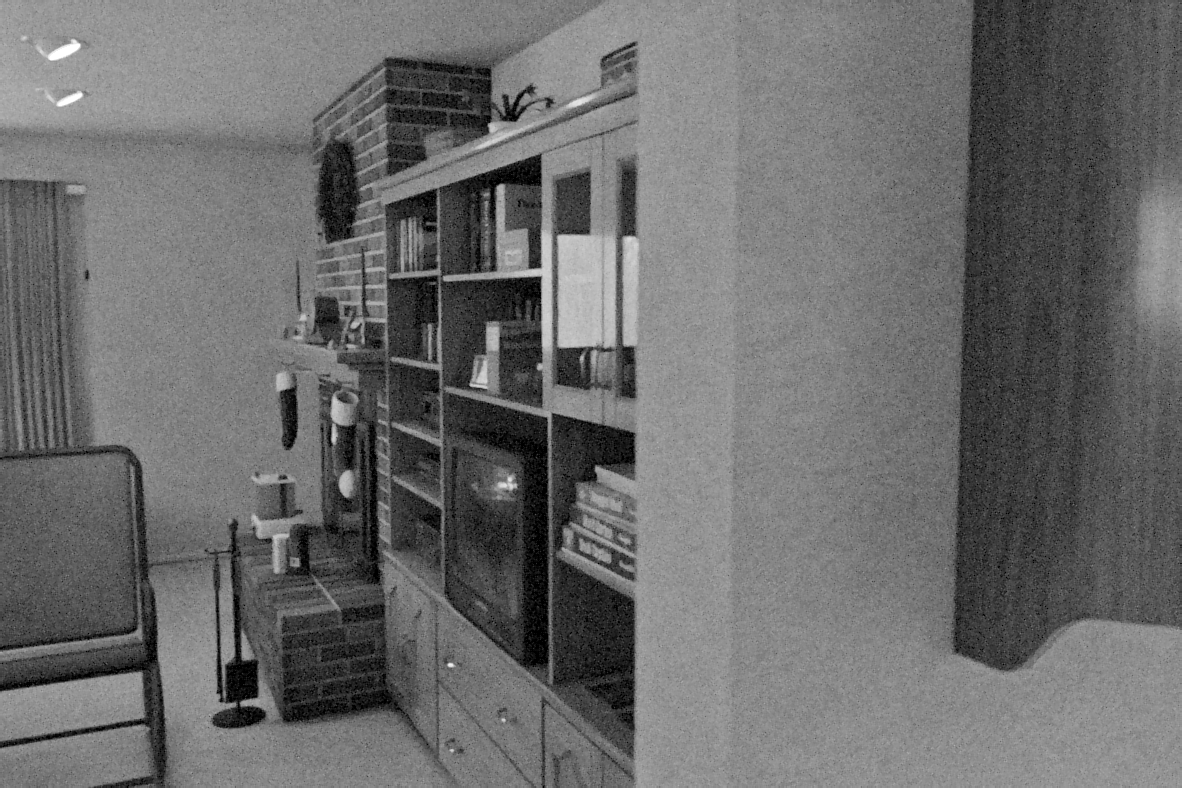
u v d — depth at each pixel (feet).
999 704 2.388
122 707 12.762
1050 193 2.019
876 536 2.182
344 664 12.545
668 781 2.281
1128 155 1.865
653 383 2.274
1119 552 1.912
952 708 2.321
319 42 11.676
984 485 2.198
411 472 12.501
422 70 12.594
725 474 2.026
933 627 2.276
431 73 12.646
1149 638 2.612
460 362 10.465
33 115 16.263
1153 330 1.834
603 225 6.823
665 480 2.242
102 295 18.999
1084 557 1.981
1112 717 2.572
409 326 12.350
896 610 2.223
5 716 12.485
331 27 11.036
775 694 2.094
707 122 2.037
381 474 13.292
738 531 2.022
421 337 12.039
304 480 20.895
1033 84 2.046
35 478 11.758
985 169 2.163
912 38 2.121
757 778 2.090
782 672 2.098
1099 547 1.950
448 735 10.372
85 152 18.696
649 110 2.244
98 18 10.686
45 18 10.686
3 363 18.024
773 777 2.109
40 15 10.574
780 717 2.105
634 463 7.987
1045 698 2.456
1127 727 2.601
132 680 13.671
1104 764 2.572
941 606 2.281
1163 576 1.835
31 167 18.336
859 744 2.206
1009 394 2.129
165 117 16.439
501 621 8.868
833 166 2.057
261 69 13.036
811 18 2.006
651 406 2.286
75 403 18.938
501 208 9.642
